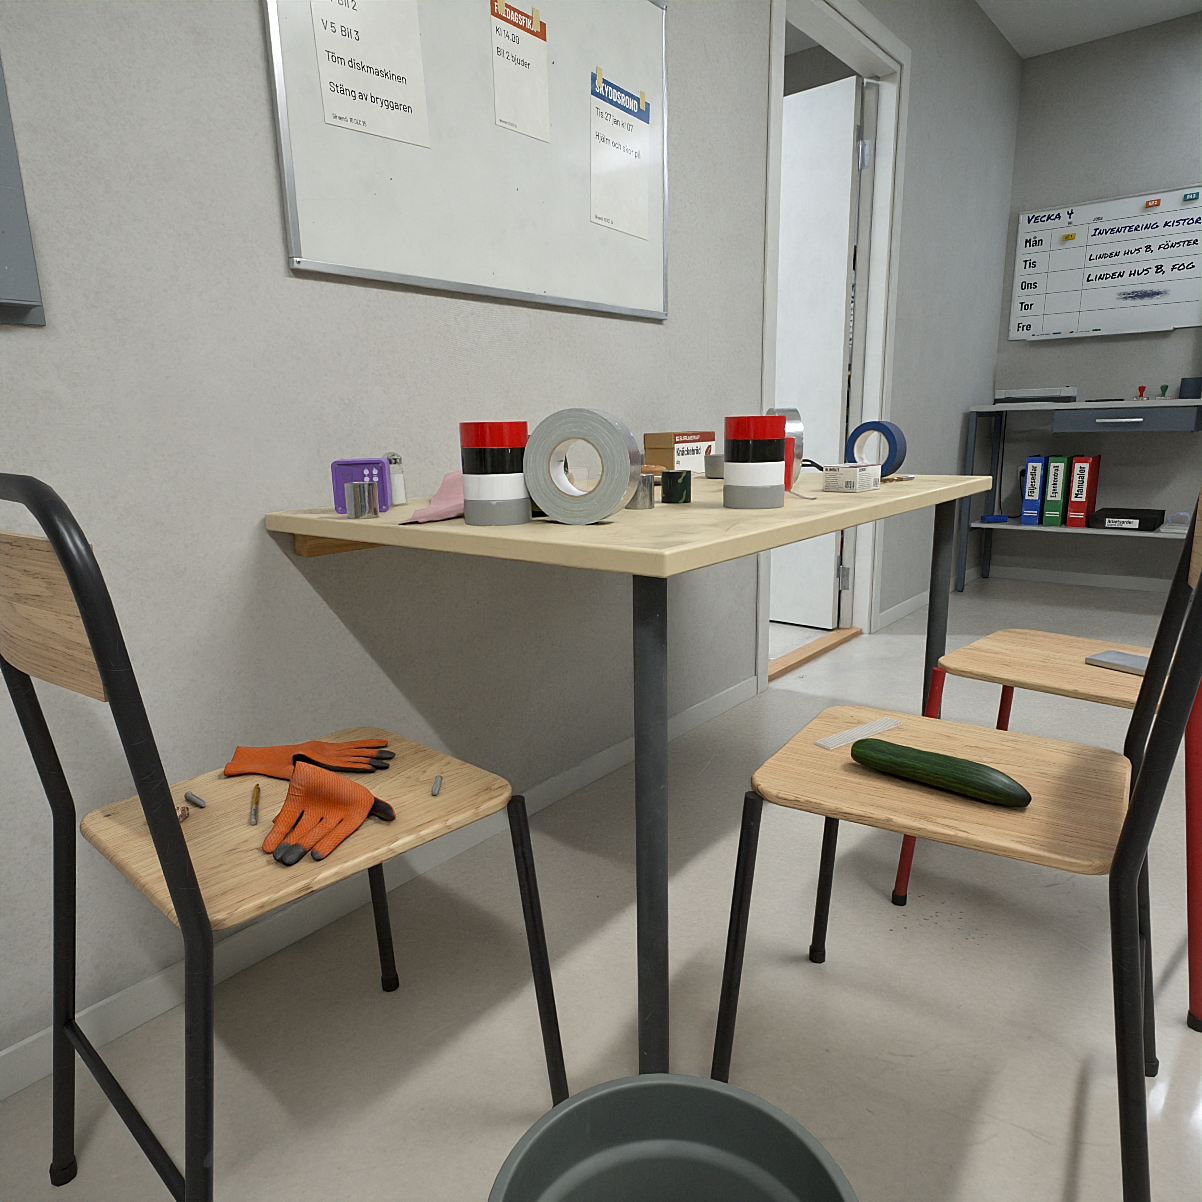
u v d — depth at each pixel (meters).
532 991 1.323
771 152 2.369
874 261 3.142
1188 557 0.988
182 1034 1.250
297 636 1.406
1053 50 3.979
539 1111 1.095
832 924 1.480
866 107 3.076
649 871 1.020
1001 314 4.313
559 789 1.978
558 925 1.493
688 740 2.334
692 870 1.664
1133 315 3.962
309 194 1.317
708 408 2.300
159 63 1.144
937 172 3.396
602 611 2.043
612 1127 0.800
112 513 1.163
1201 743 1.170
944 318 3.676
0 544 0.704
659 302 2.051
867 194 3.127
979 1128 1.058
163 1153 0.801
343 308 1.400
